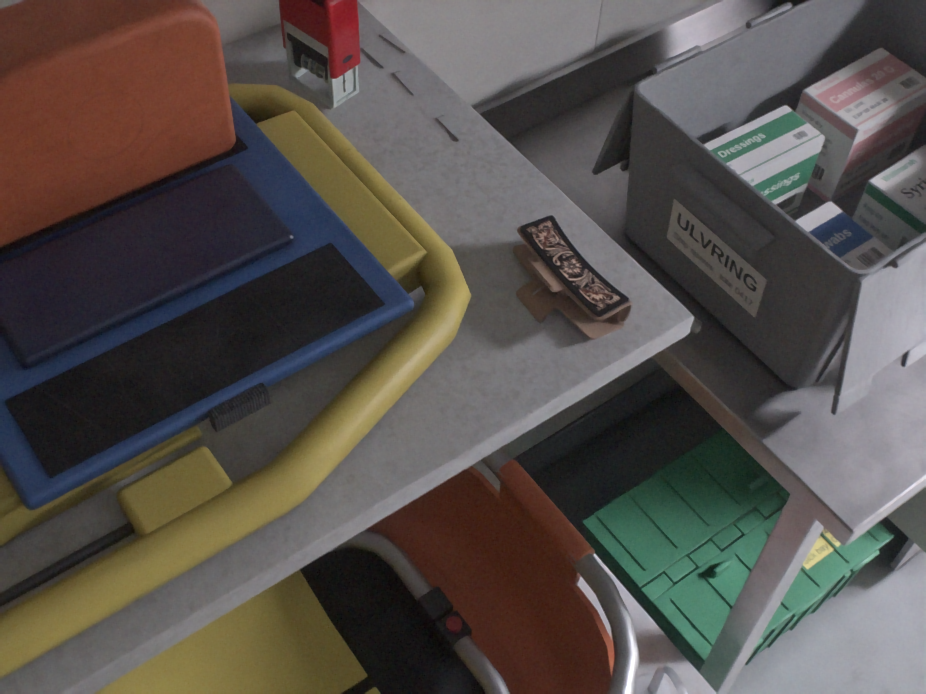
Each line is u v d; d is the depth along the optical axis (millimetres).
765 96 1288
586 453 2177
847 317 1058
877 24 1334
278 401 804
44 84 728
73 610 663
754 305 1137
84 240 798
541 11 1271
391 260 827
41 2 754
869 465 1112
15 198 774
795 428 1135
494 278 880
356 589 1392
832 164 1283
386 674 1330
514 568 1376
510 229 911
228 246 799
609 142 1204
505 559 1384
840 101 1256
